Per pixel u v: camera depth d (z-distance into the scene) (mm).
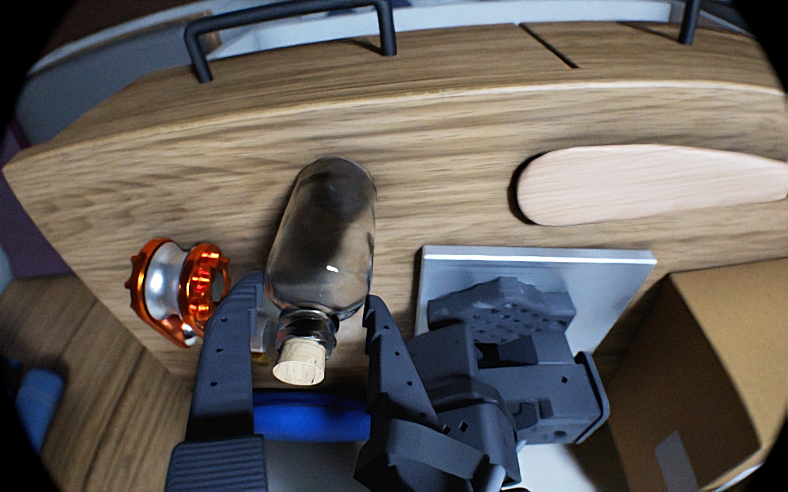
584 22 263
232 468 65
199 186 179
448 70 193
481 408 154
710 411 184
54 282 621
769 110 145
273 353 289
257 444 70
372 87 160
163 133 159
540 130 160
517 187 174
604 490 331
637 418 274
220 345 95
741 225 196
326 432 305
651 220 195
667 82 143
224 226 198
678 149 151
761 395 156
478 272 207
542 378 199
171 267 179
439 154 168
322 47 265
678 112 151
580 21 266
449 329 193
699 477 191
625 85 144
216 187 180
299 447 396
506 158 170
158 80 264
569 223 183
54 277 631
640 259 202
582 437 204
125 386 446
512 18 494
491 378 202
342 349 285
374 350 117
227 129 159
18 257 619
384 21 210
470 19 496
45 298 590
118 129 166
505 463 139
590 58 193
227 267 206
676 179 160
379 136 162
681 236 203
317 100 155
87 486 348
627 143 163
